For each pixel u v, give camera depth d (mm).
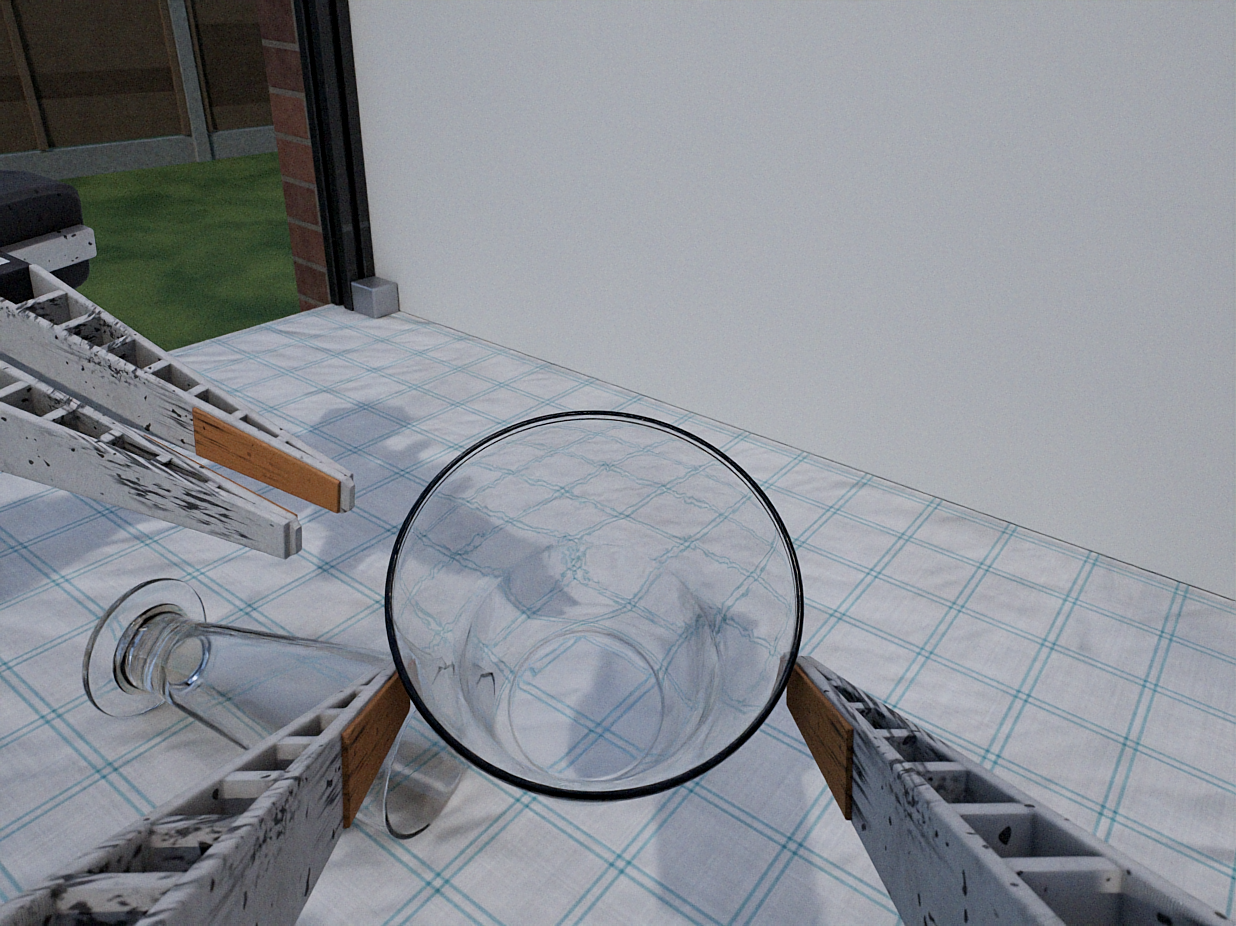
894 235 678
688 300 814
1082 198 594
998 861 90
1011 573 649
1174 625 604
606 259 853
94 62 4991
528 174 871
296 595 593
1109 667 564
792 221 724
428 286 1021
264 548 203
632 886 416
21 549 624
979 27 593
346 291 1051
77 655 535
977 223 639
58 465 208
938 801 106
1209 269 566
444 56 880
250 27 5580
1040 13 570
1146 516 645
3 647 538
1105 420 637
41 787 451
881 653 566
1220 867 439
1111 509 657
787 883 421
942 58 613
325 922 395
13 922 81
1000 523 707
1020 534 695
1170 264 578
